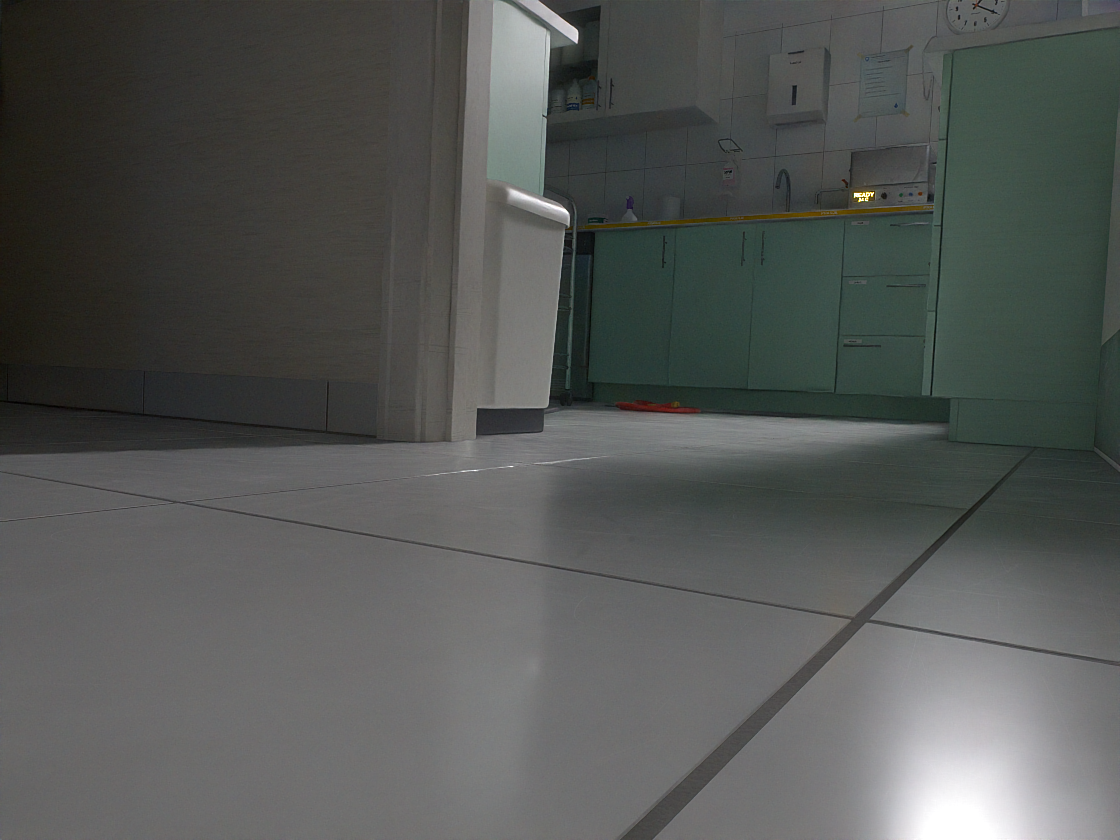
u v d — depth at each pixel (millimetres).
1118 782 218
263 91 1384
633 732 235
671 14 4455
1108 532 652
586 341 4439
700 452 1277
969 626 362
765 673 289
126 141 1568
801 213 3859
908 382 3678
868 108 4284
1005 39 1873
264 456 927
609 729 236
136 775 197
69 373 1651
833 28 4368
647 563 460
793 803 199
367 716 238
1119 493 954
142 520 517
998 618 377
